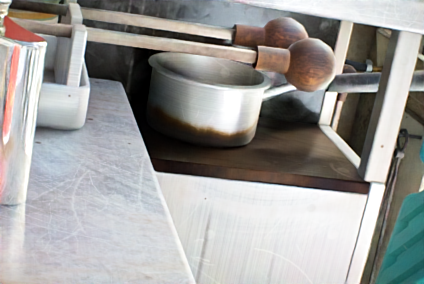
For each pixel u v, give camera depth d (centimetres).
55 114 58.2
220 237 83.6
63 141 57.0
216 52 62.0
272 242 84.8
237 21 94.6
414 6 78.3
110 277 41.1
